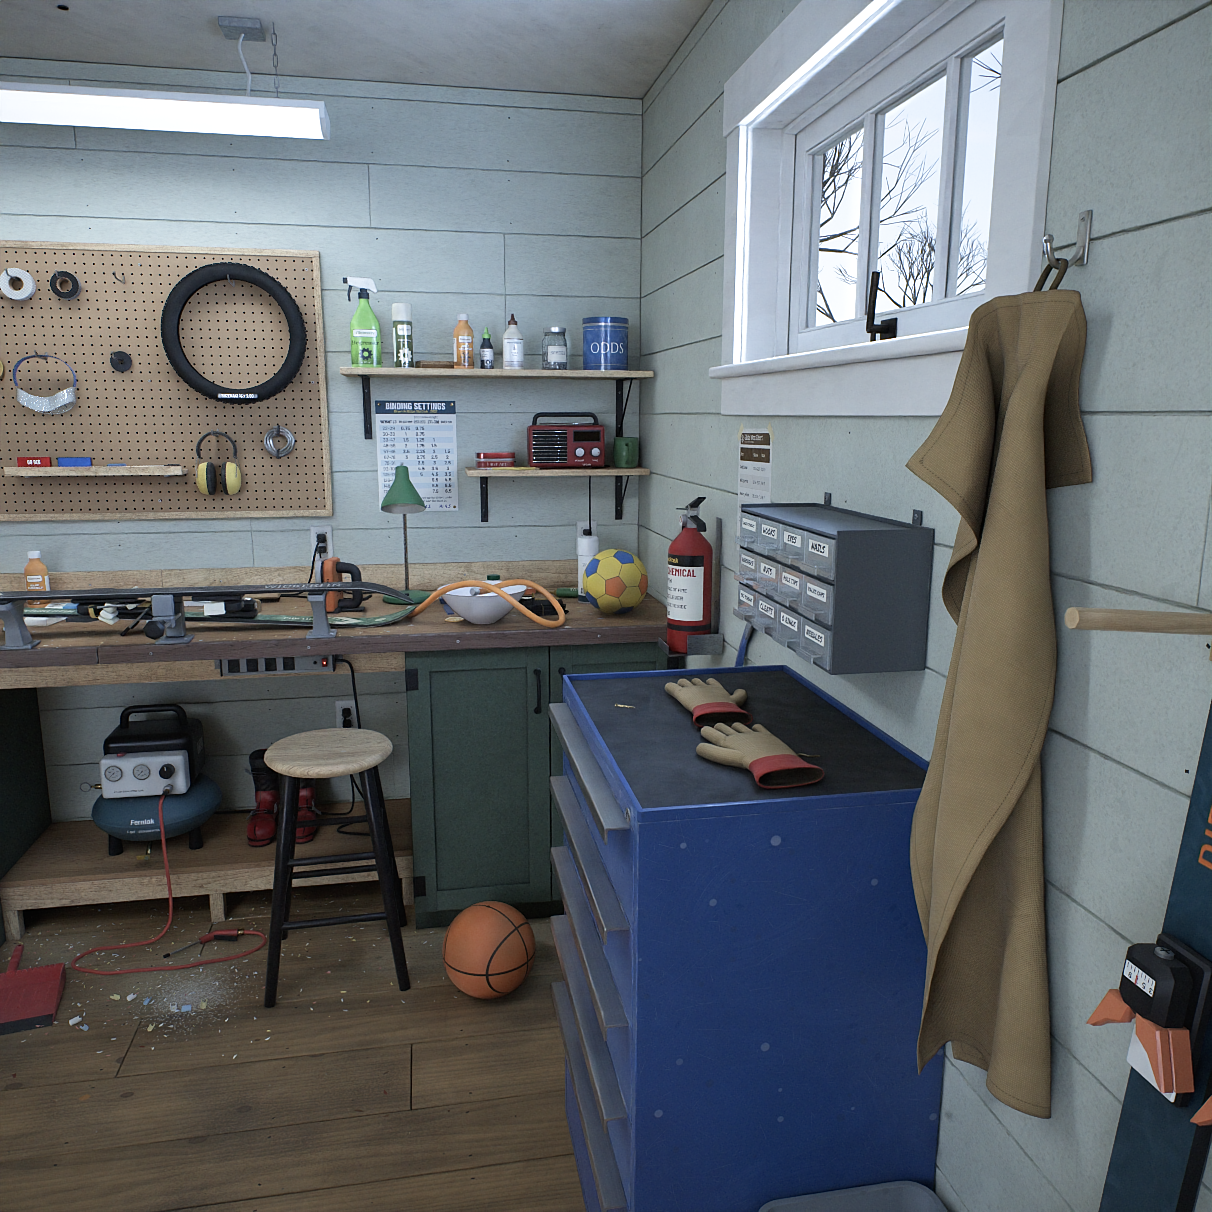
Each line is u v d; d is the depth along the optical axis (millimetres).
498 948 2402
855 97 1843
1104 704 1063
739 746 1448
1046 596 1072
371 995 2511
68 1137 2015
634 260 3144
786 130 2100
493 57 2707
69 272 2823
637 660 2721
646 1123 1342
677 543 2375
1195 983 809
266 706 3193
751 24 2073
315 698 3218
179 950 2696
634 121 3063
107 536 3001
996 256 1200
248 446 3006
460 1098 2134
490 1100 2128
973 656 1099
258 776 3036
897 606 1410
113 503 2964
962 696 1116
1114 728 1049
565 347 3011
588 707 1727
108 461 2939
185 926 2845
